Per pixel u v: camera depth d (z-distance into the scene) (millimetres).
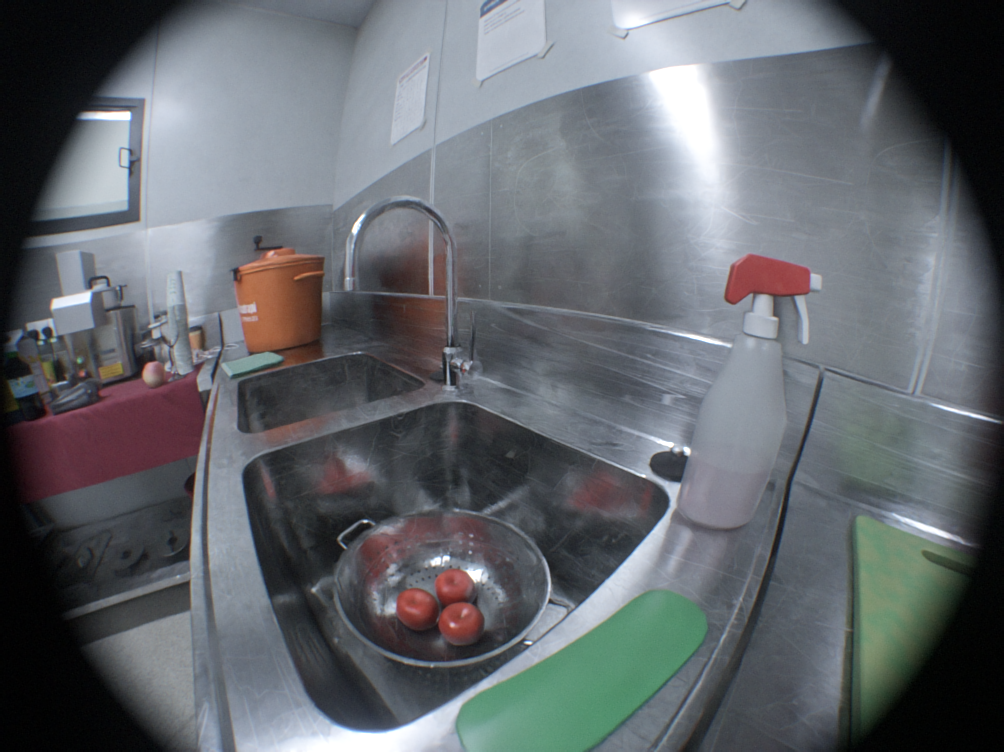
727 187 320
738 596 193
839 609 135
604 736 89
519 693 116
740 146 283
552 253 559
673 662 122
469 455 646
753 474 356
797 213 261
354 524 496
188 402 678
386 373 870
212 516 256
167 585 629
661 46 288
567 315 541
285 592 272
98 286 537
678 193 374
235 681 109
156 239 797
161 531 819
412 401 607
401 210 896
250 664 125
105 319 559
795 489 299
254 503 358
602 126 417
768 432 337
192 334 972
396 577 493
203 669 102
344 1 783
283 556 412
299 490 454
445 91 650
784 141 236
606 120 408
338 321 1455
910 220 154
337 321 1468
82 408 424
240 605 169
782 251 293
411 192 841
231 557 213
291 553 440
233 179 978
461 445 646
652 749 93
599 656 135
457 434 639
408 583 495
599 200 467
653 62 311
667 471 378
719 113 283
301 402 876
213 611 152
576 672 127
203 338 1083
